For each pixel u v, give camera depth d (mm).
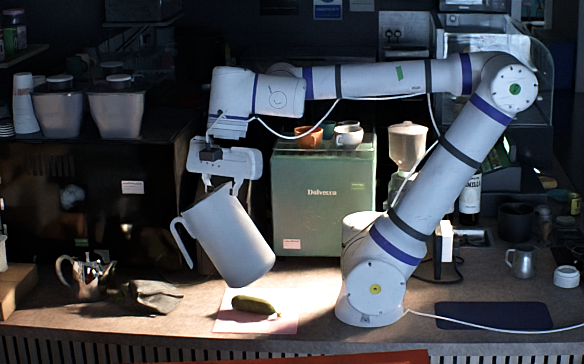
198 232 2142
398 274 2210
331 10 6160
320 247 2861
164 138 2706
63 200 2732
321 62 5840
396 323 2464
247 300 2513
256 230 2184
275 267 2852
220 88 2129
